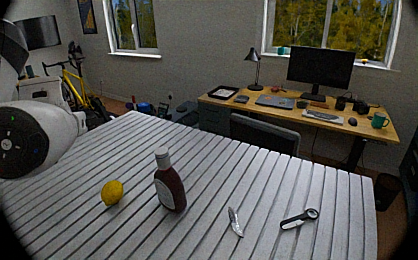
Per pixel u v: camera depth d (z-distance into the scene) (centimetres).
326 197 68.5
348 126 135.3
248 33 211.5
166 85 306.2
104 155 93.9
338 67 163.4
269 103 168.7
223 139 104.4
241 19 209.2
